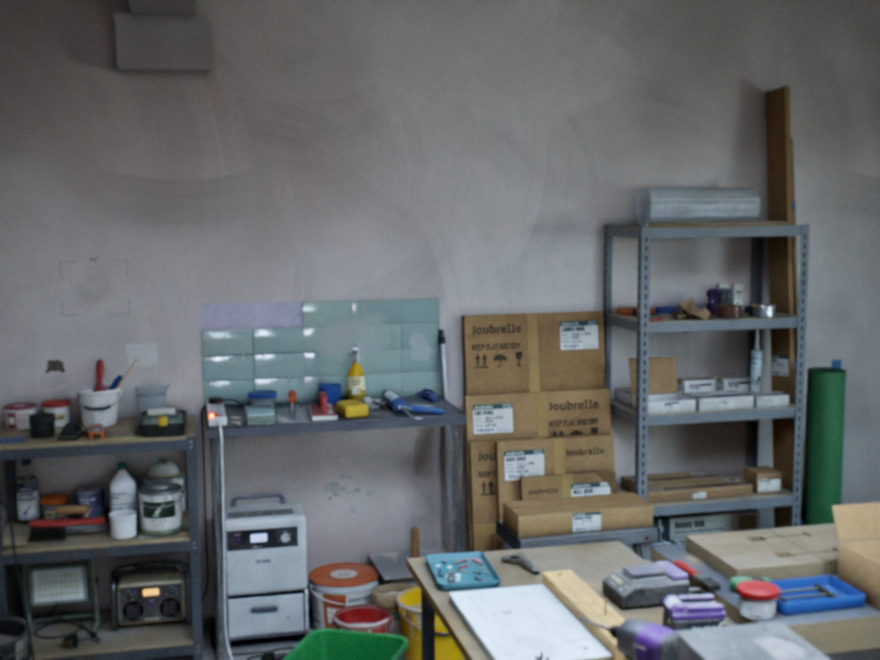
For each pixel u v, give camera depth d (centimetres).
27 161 420.7
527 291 472.4
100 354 434.8
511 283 470.4
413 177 455.6
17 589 433.9
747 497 465.5
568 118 468.0
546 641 224.2
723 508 460.6
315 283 451.2
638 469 449.5
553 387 471.5
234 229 441.3
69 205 425.9
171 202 434.5
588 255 477.0
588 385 475.1
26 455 391.9
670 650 173.7
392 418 419.4
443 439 471.2
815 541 289.6
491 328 465.0
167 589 425.2
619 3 467.6
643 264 439.9
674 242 485.5
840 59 494.1
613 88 471.2
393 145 452.2
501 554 285.3
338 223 450.6
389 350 460.6
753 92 486.2
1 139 417.7
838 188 501.0
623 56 470.6
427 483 471.7
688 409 454.6
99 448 397.4
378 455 465.4
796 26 487.4
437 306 463.3
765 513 511.0
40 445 392.8
